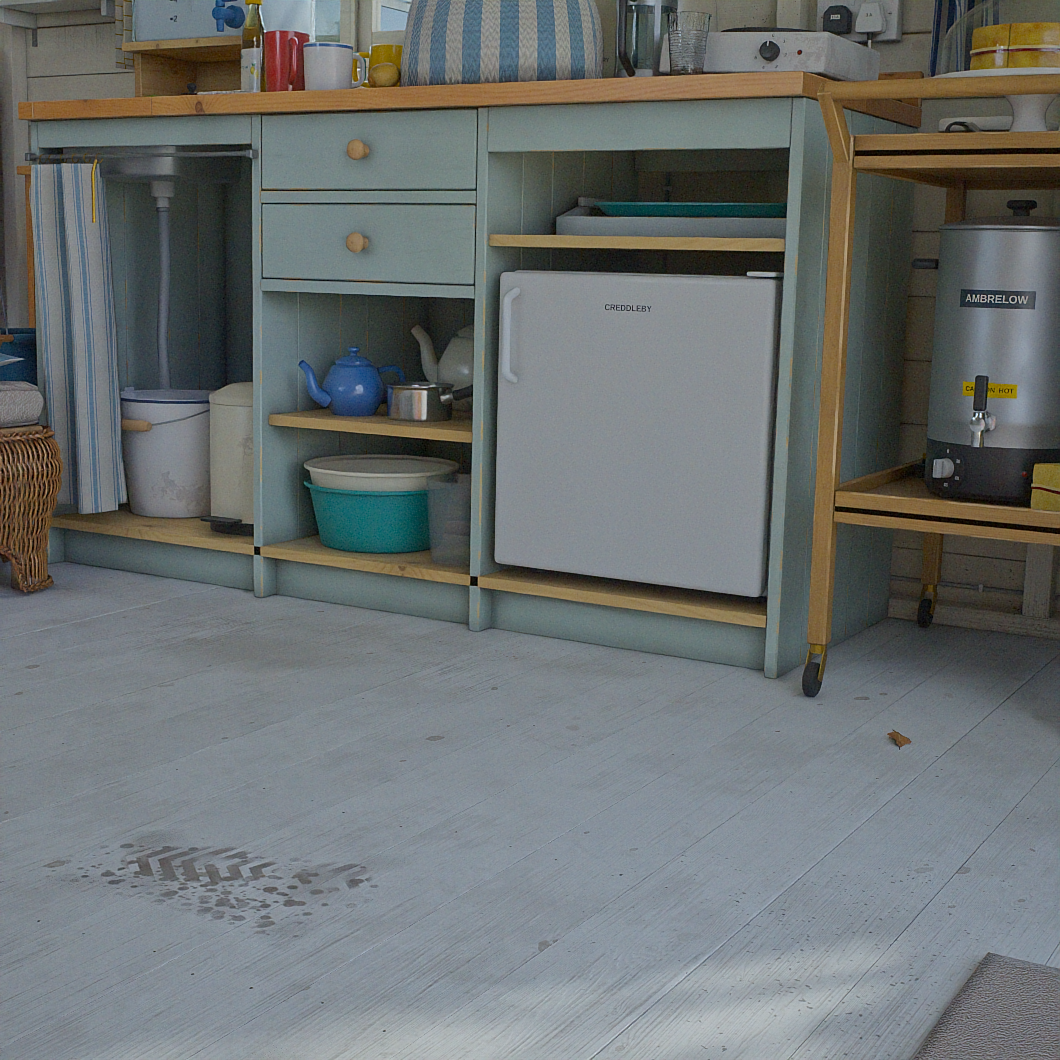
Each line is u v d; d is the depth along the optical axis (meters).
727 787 1.905
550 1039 1.275
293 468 2.937
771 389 2.377
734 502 2.417
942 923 1.522
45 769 1.909
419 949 1.436
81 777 1.883
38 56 3.783
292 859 1.643
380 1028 1.287
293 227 2.752
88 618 2.705
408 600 2.783
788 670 2.455
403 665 2.441
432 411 2.796
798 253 2.310
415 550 2.857
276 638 2.593
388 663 2.451
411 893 1.562
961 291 2.293
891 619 2.850
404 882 1.590
